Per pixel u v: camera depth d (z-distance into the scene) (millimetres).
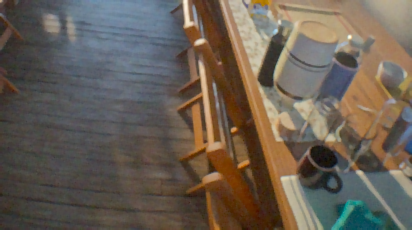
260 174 1143
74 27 2494
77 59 2195
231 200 744
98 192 1429
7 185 1359
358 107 1049
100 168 1540
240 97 1482
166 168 1604
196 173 1604
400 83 1124
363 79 1189
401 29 2707
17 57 2101
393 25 2814
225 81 1228
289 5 1589
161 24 2725
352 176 804
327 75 965
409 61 1347
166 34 2616
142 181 1519
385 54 1368
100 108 1871
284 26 988
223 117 1084
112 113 1855
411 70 1288
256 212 925
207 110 932
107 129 1753
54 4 2717
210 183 702
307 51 868
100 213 1343
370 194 759
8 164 1451
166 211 1404
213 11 2112
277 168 808
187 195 1490
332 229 610
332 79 951
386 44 1446
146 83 2114
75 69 2110
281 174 793
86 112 1827
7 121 1662
